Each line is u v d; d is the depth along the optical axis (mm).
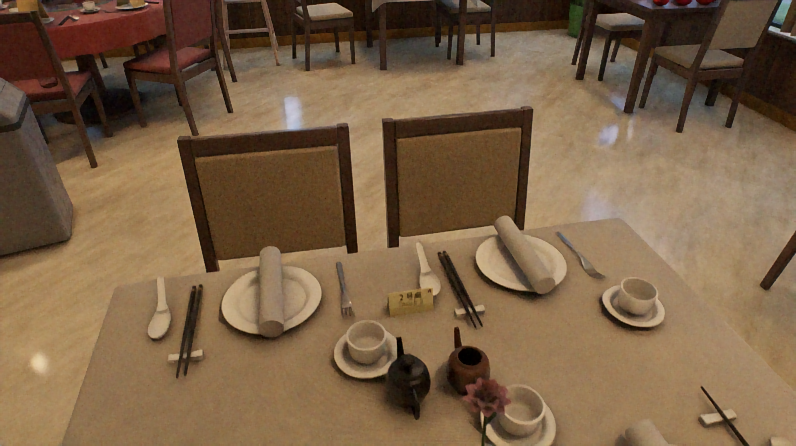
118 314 1009
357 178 2942
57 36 2903
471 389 598
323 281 1092
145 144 3307
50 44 2626
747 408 830
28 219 2300
